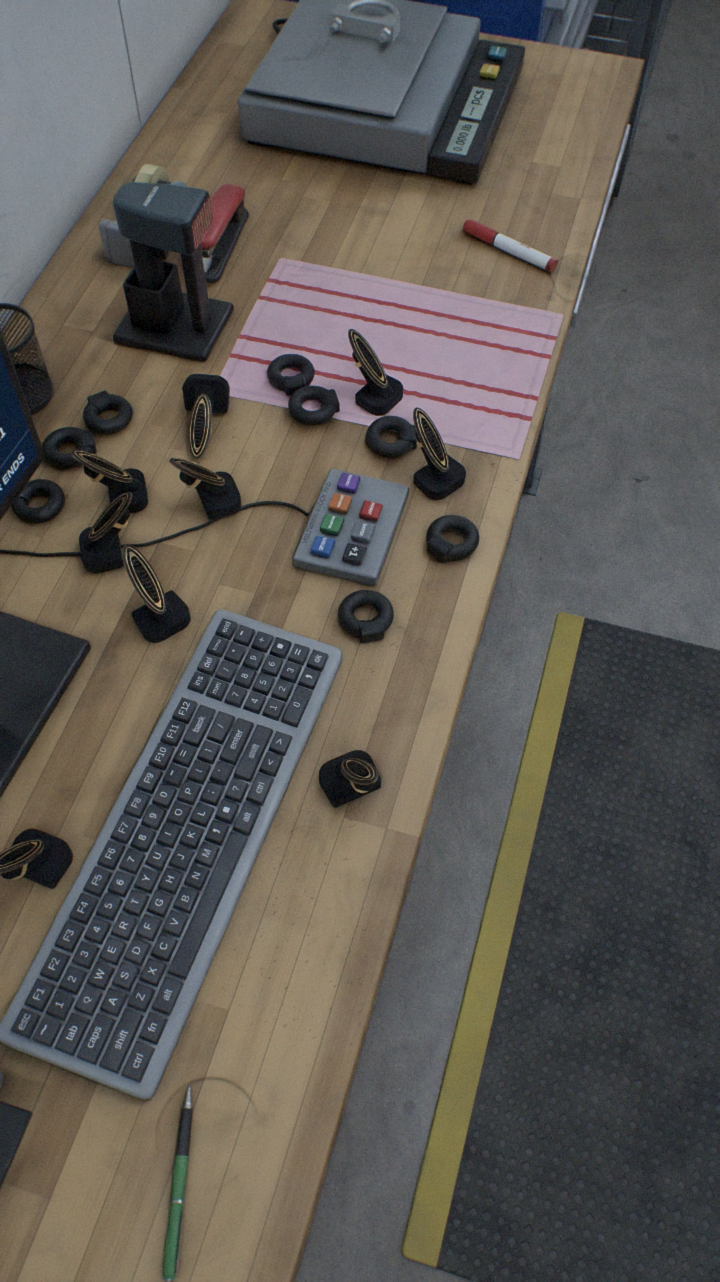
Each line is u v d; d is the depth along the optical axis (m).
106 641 1.081
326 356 1.299
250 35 1.678
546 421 2.504
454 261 1.394
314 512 1.150
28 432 1.000
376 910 0.935
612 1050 1.749
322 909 0.935
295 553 1.122
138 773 0.982
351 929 0.926
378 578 1.124
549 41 1.820
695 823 1.961
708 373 2.591
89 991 0.874
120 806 0.964
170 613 1.076
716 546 2.312
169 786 0.977
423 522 1.164
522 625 2.200
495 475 1.201
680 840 1.943
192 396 1.232
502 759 2.038
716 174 3.009
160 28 1.530
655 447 2.462
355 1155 1.673
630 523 2.344
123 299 1.352
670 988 1.803
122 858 0.939
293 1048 0.874
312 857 0.961
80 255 1.396
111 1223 0.806
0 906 0.935
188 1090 0.850
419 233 1.424
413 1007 1.793
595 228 1.434
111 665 1.066
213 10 1.684
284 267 1.385
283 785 0.984
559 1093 1.714
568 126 1.555
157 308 1.271
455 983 1.814
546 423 2.500
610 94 1.598
